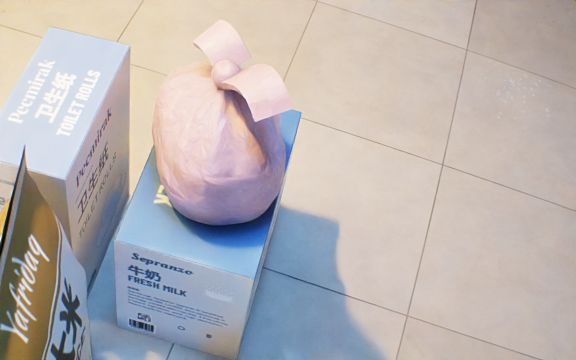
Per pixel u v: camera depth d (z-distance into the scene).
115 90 1.028
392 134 1.423
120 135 1.122
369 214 1.321
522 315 1.244
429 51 1.554
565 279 1.291
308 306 1.215
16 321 0.783
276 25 1.546
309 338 1.186
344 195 1.337
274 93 0.867
